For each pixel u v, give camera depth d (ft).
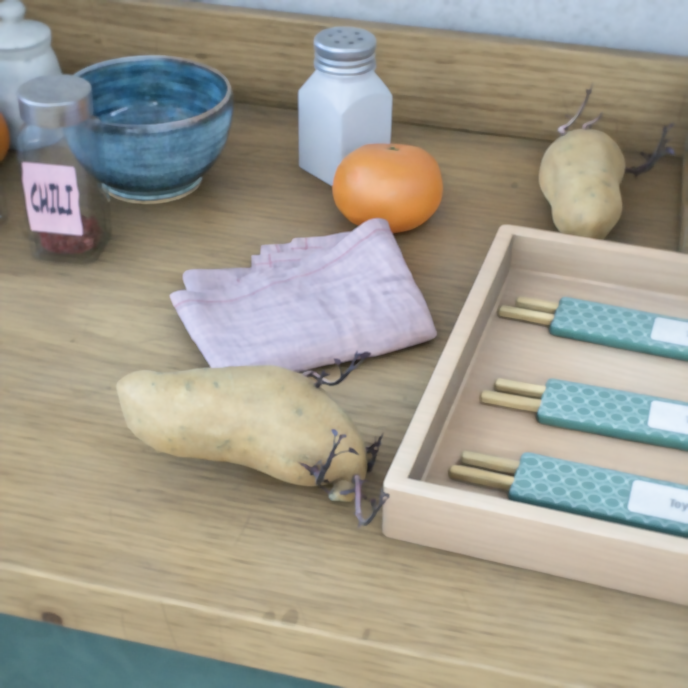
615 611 1.900
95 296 2.558
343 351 2.349
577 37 3.030
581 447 2.165
